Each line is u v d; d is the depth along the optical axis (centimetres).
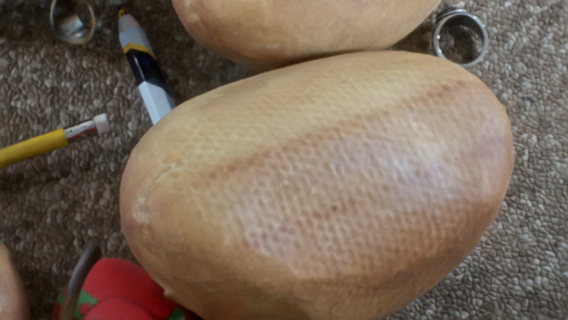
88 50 49.8
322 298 37.8
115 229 46.7
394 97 40.7
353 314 39.4
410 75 41.5
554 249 46.7
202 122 38.2
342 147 38.8
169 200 35.9
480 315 45.6
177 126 38.1
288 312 37.6
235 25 42.4
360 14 43.4
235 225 36.1
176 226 35.8
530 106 49.2
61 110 48.7
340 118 39.4
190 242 35.8
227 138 37.7
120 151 48.0
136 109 48.8
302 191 37.6
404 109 40.5
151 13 50.6
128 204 36.8
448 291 46.0
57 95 49.0
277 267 36.6
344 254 37.9
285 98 39.7
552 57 50.1
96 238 46.5
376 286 39.1
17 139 48.2
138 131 48.4
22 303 36.9
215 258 35.9
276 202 37.1
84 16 50.5
